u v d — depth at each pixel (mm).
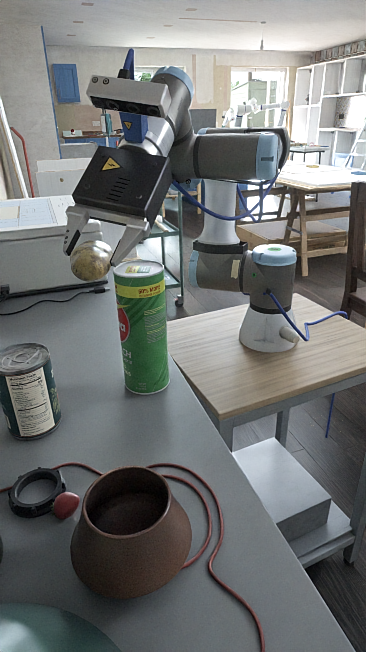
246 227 4033
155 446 491
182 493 428
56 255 909
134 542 308
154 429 518
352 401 1837
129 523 387
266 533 385
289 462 1191
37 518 405
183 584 344
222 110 8808
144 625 317
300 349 879
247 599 332
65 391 596
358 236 1642
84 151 6101
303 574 349
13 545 380
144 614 324
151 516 390
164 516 322
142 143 499
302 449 1581
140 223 469
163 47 7845
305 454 1556
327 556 1080
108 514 389
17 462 473
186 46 7806
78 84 7747
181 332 963
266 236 3710
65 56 7500
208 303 2851
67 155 6048
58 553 372
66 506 392
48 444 498
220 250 839
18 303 892
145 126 492
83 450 488
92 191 481
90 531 315
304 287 3073
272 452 1228
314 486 1111
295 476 1144
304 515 1056
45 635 251
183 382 609
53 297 918
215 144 587
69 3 4774
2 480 450
